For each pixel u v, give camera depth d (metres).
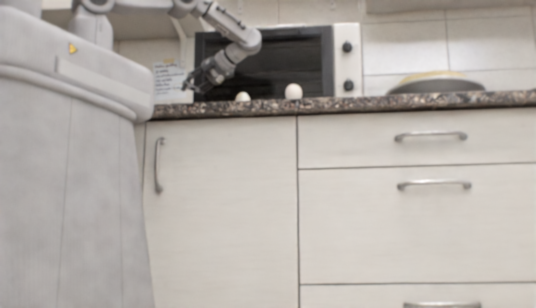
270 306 1.577
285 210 1.633
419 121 1.655
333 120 1.680
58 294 1.201
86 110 1.347
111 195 1.360
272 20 2.410
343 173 1.641
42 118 1.253
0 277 1.130
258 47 1.766
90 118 1.352
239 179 1.666
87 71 1.379
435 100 1.623
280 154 1.672
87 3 1.512
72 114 1.314
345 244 1.595
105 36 1.511
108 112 1.399
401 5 2.316
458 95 1.620
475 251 1.558
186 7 1.653
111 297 1.304
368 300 1.556
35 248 1.184
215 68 1.778
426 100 1.625
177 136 1.714
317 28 1.945
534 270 1.533
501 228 1.565
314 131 1.678
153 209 1.670
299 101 1.661
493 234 1.564
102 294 1.286
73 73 1.345
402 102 1.631
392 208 1.606
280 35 1.952
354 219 1.609
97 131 1.362
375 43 2.343
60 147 1.273
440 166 1.620
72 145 1.298
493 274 1.540
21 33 1.250
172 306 1.602
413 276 1.559
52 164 1.250
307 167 1.655
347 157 1.651
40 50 1.281
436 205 1.596
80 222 1.276
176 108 1.692
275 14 2.415
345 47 1.906
